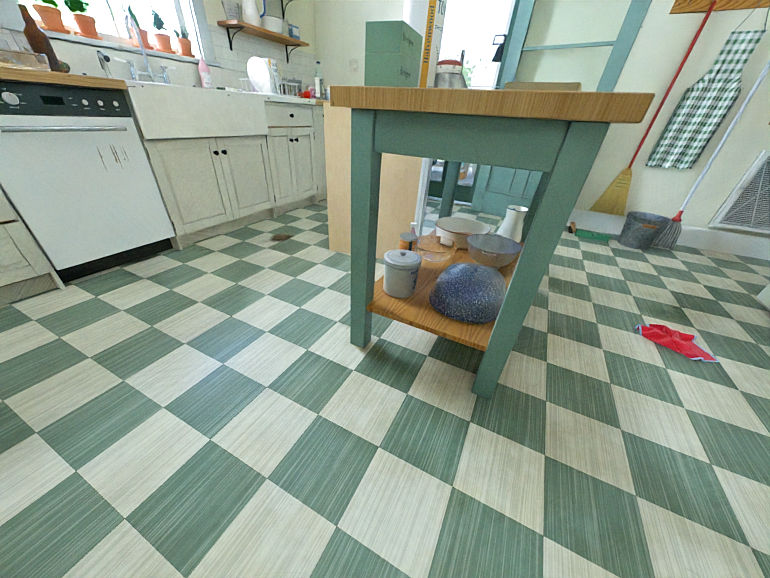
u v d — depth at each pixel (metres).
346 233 1.973
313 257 1.966
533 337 1.362
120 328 1.264
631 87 2.256
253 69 2.269
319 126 2.743
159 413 0.934
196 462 0.814
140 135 1.577
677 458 0.900
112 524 0.688
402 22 0.660
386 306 1.120
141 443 0.851
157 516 0.705
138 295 1.480
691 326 1.508
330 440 0.887
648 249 2.429
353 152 0.832
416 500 0.762
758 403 1.102
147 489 0.752
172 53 2.035
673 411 1.049
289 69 2.944
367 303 1.115
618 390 1.117
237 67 2.482
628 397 1.091
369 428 0.927
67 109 1.307
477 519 0.734
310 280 1.702
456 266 1.246
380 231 1.897
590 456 0.889
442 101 0.639
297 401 0.998
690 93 2.111
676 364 1.259
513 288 0.806
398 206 1.777
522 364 1.207
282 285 1.637
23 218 1.293
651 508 0.778
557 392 1.092
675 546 0.712
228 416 0.937
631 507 0.777
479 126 0.675
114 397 0.975
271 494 0.756
